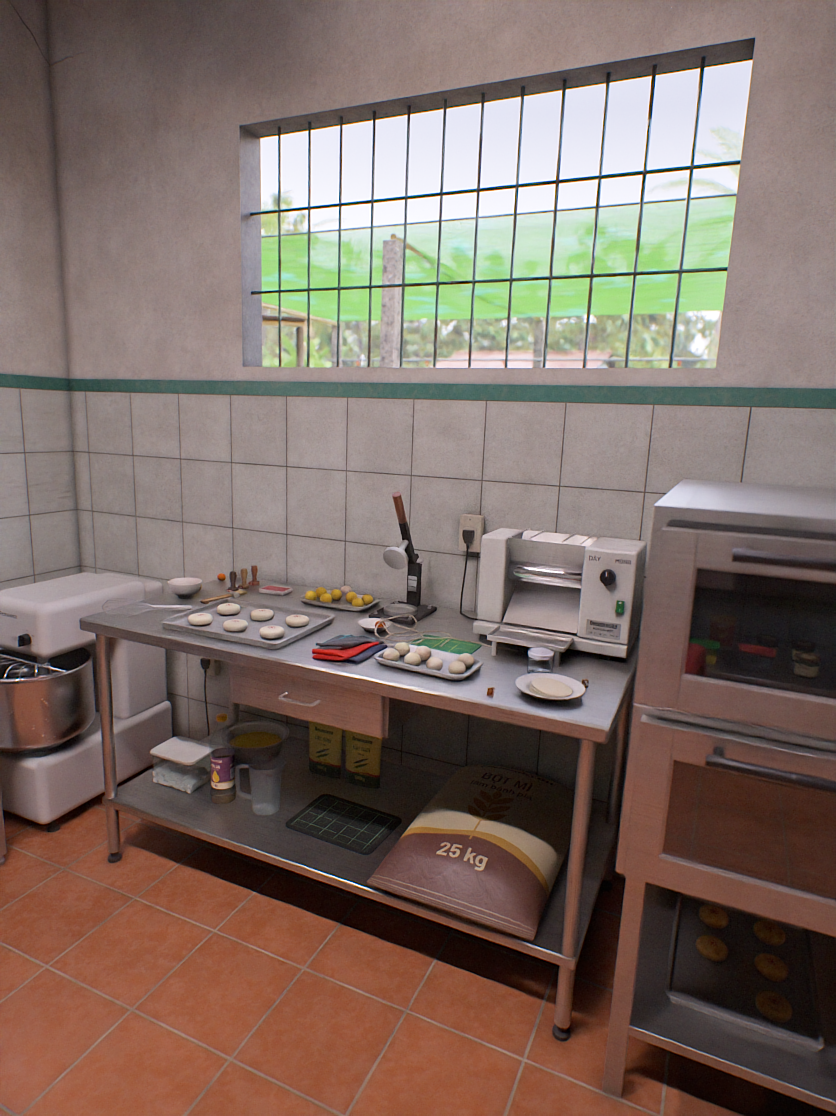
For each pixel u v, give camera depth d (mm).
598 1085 1552
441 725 2455
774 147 1770
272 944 1930
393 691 1661
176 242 2589
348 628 2074
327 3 2193
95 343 2841
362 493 2429
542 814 1969
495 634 1906
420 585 2291
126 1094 1493
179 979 1800
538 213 3125
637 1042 1664
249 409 2568
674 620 1252
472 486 2255
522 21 1966
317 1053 1605
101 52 2585
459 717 2419
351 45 2184
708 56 1846
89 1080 1522
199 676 2901
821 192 1745
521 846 1818
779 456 1874
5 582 2770
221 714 2174
